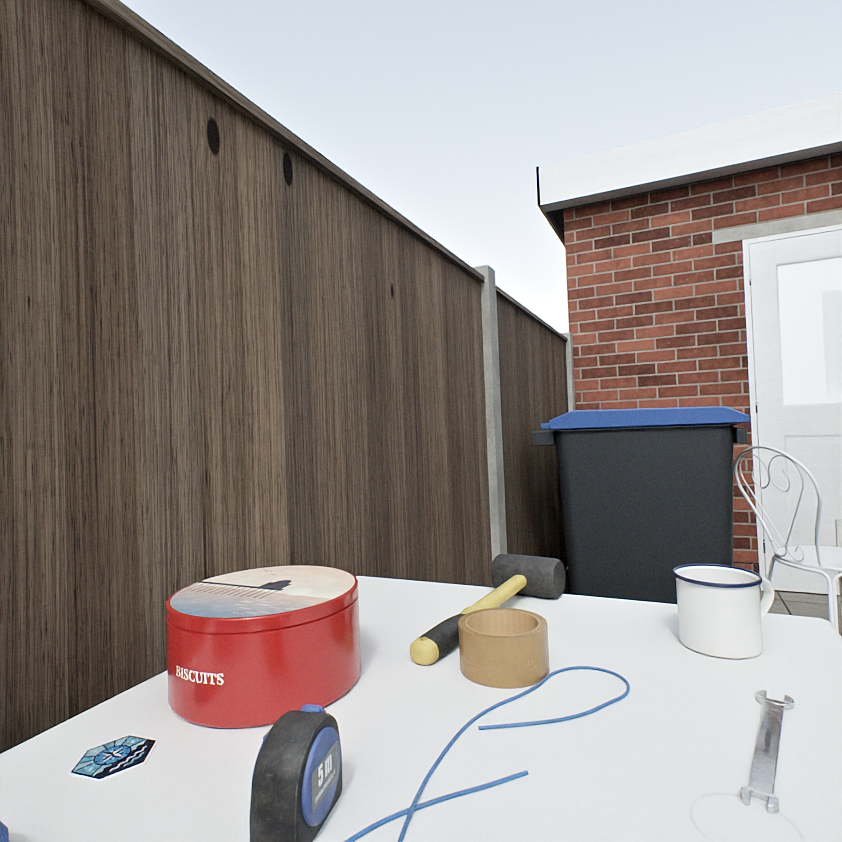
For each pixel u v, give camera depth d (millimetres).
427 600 828
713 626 597
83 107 666
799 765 413
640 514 2086
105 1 682
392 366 1358
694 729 463
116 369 686
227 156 876
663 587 2068
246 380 893
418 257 1526
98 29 690
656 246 3437
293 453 993
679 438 2027
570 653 620
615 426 2097
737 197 3260
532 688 535
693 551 2026
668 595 2063
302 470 1014
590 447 2141
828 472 3080
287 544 965
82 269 654
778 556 2228
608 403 3549
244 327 894
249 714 487
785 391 3174
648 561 2083
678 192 3388
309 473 1033
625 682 543
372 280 1284
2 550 566
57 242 629
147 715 522
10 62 597
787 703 491
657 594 2077
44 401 608
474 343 1931
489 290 2010
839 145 2997
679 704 504
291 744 351
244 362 890
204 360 815
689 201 3363
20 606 579
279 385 964
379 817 372
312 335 1060
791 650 612
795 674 556
